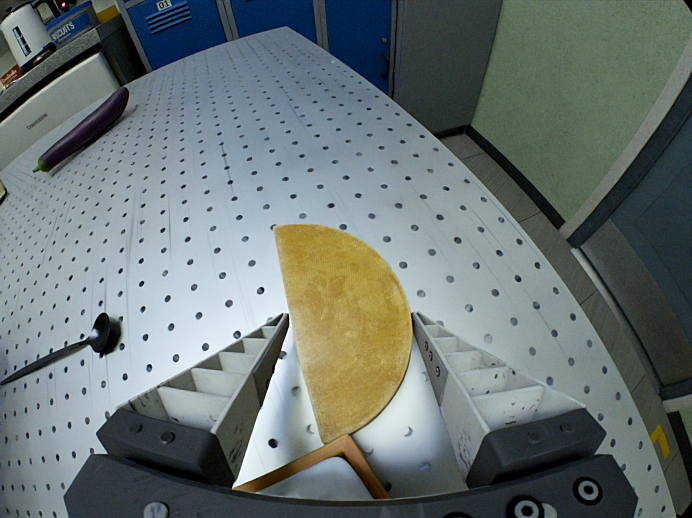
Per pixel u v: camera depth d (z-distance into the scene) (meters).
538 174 1.072
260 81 0.375
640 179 0.610
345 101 0.320
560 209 1.019
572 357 0.151
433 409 0.147
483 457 0.061
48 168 0.309
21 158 0.416
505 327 0.169
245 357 0.113
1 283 0.216
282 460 0.137
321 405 0.129
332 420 0.125
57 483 0.111
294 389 0.165
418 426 0.143
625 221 0.735
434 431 0.141
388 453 0.136
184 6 0.546
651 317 0.683
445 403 0.097
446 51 0.939
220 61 0.457
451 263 0.197
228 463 0.069
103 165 0.308
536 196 1.130
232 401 0.080
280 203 0.236
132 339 0.178
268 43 0.487
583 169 0.831
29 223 0.269
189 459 0.055
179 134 0.317
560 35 0.643
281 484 0.093
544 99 0.866
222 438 0.069
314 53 0.425
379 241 0.210
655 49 0.355
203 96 0.371
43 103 0.436
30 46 0.392
